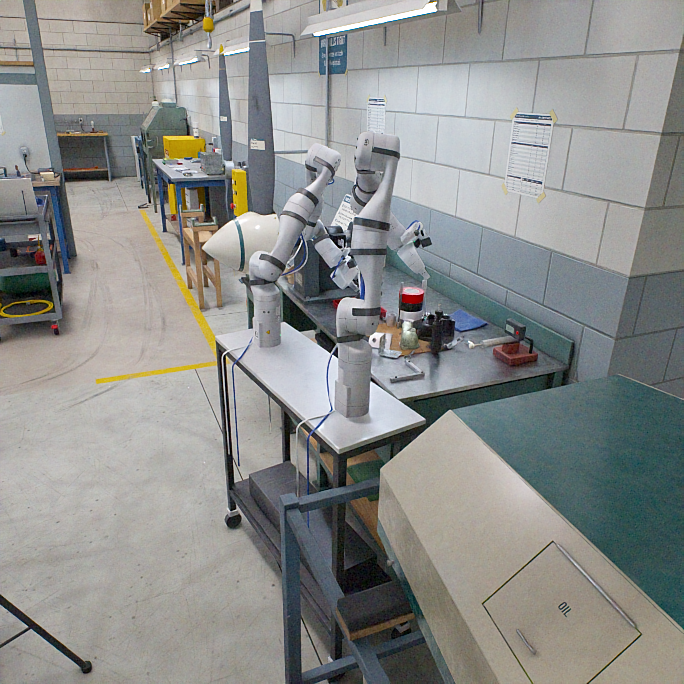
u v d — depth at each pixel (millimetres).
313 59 3753
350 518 2536
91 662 1877
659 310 1848
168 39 9057
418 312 2250
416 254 1738
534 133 2012
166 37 9853
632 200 1686
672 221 1717
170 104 8233
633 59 1616
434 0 1984
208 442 3062
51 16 10669
